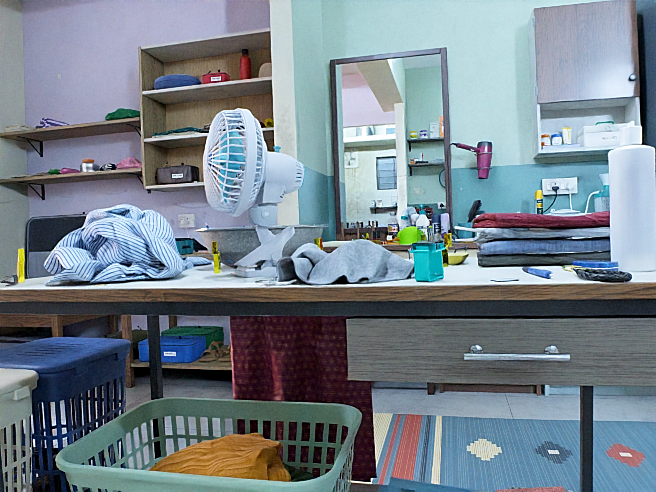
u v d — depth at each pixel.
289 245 1.096
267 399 1.447
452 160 2.913
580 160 2.759
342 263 0.731
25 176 3.312
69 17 3.449
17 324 2.941
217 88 2.989
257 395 1.443
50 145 3.519
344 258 0.740
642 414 2.136
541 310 0.672
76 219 3.364
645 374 0.644
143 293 0.771
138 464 1.849
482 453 1.836
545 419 2.142
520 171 2.832
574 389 2.440
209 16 3.214
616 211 0.753
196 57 3.223
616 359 0.651
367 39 2.995
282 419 1.275
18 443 1.108
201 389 2.761
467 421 2.152
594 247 0.891
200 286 0.768
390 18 2.960
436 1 2.897
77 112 3.459
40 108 3.527
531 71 2.745
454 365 0.698
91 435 1.098
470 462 1.769
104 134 3.408
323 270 0.761
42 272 3.405
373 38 2.987
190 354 2.793
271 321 1.419
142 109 3.044
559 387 2.456
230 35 2.903
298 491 0.853
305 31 2.681
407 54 2.900
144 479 0.909
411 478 1.672
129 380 2.819
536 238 0.994
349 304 0.730
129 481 0.930
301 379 1.417
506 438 1.957
